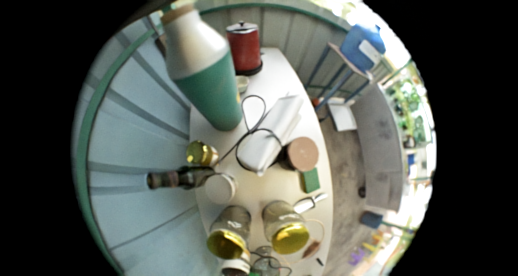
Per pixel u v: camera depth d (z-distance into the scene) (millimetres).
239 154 318
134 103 152
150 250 95
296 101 228
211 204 310
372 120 649
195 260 241
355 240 819
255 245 281
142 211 141
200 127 357
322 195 290
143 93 182
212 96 168
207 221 299
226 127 318
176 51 70
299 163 215
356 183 1042
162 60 227
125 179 125
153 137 251
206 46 84
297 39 418
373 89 485
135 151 168
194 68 99
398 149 314
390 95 360
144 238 107
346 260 710
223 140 347
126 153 134
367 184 791
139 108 179
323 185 315
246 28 189
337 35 265
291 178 323
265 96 375
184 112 504
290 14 226
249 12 224
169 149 337
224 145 344
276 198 312
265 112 362
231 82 175
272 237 158
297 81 391
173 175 146
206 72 115
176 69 91
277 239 147
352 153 1123
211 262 319
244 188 320
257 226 296
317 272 220
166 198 261
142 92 176
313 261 246
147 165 211
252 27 188
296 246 141
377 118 563
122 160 117
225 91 178
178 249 196
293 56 588
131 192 128
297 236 146
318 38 363
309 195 311
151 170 230
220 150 341
